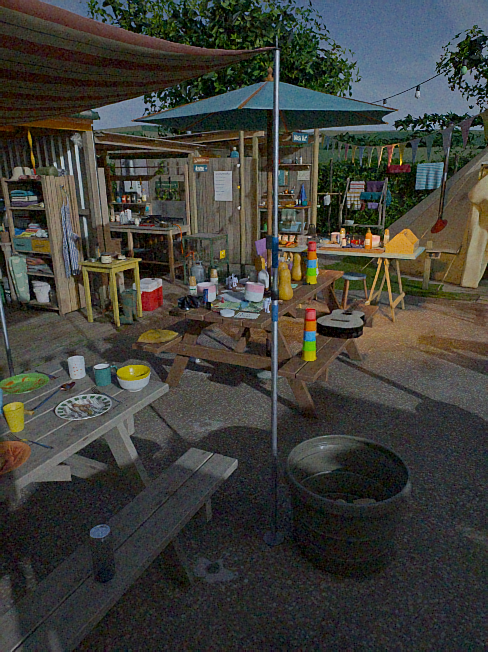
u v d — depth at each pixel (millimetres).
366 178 12258
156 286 6145
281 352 3403
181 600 2008
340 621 1907
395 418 3413
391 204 12117
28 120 1492
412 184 11794
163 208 7899
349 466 2452
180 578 2093
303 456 2392
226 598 2013
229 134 8395
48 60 1075
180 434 3248
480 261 6810
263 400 3703
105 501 2608
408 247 5306
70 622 1418
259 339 5024
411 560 2193
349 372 4184
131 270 7865
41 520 2479
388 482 2319
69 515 2507
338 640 1833
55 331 5379
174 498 1932
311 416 3434
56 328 5481
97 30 1060
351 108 2976
